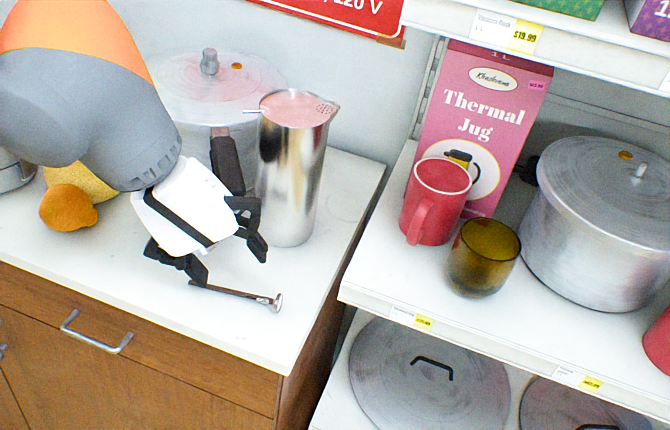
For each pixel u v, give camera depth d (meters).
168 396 0.917
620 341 0.696
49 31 0.488
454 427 0.987
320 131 0.738
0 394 1.198
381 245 0.767
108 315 0.822
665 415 0.653
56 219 0.785
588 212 0.654
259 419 0.855
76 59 0.493
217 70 0.874
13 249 0.790
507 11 0.442
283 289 0.801
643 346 0.692
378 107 0.998
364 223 1.152
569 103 0.851
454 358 1.092
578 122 0.866
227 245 0.851
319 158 0.774
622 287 0.690
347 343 1.105
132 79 0.538
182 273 0.799
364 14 0.898
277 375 0.759
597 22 0.449
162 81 0.851
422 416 0.993
